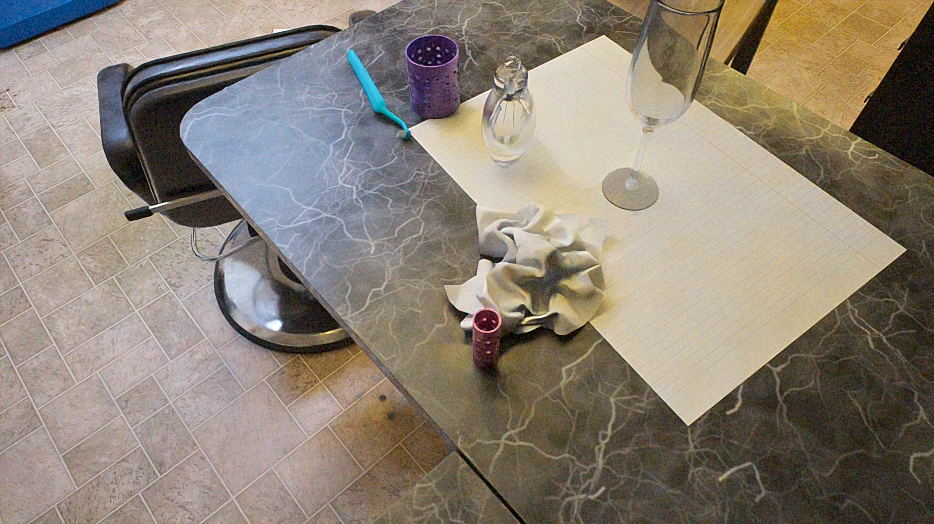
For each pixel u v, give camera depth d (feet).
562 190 2.076
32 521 4.440
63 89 7.231
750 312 1.792
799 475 1.523
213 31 7.853
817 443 1.568
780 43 7.546
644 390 1.658
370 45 2.555
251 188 2.102
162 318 5.407
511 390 1.663
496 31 2.599
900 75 3.905
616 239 1.953
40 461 4.691
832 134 2.214
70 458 4.701
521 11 2.681
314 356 5.172
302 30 3.103
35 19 7.635
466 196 2.067
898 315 1.780
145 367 5.135
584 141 2.210
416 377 1.689
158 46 7.687
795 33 7.658
